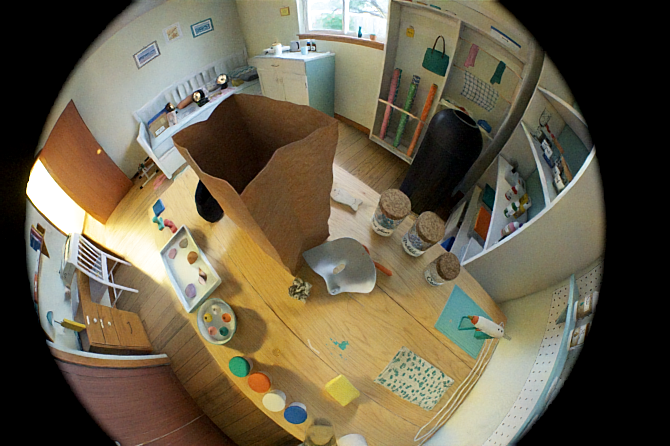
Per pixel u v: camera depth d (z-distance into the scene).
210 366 0.947
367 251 0.483
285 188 0.246
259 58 1.389
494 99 0.553
